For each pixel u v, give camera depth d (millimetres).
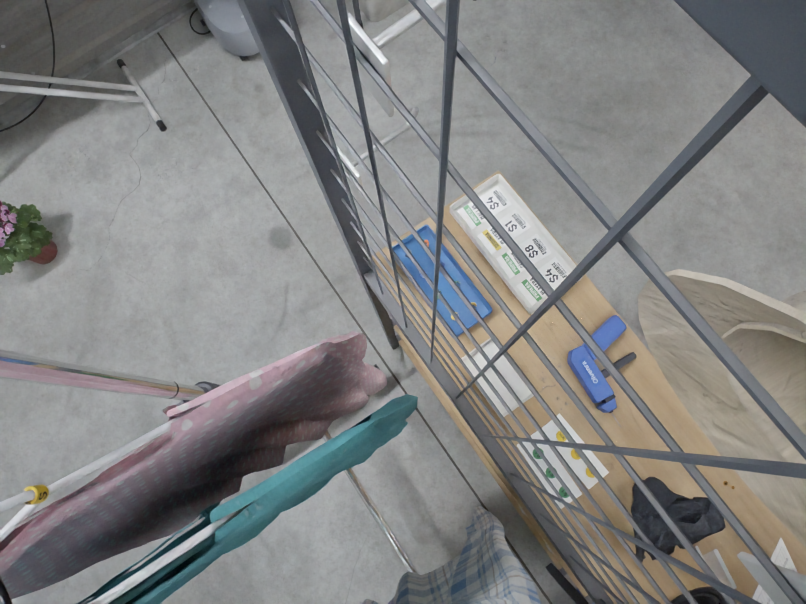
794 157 1886
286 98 433
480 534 887
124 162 2057
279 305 1880
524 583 581
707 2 67
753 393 131
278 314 1873
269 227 1953
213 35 2169
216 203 1990
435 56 2077
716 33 69
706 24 69
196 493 762
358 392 825
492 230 941
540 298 907
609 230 137
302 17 2161
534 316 236
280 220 1957
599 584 663
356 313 1855
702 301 268
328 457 444
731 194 1868
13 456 1816
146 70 2150
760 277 1794
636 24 2053
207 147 2048
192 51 2157
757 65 67
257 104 2078
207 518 439
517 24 2088
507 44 2069
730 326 283
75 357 1884
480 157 1964
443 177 233
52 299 1942
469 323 907
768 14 62
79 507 423
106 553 653
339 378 616
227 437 532
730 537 807
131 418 1820
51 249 1950
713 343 134
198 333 1876
